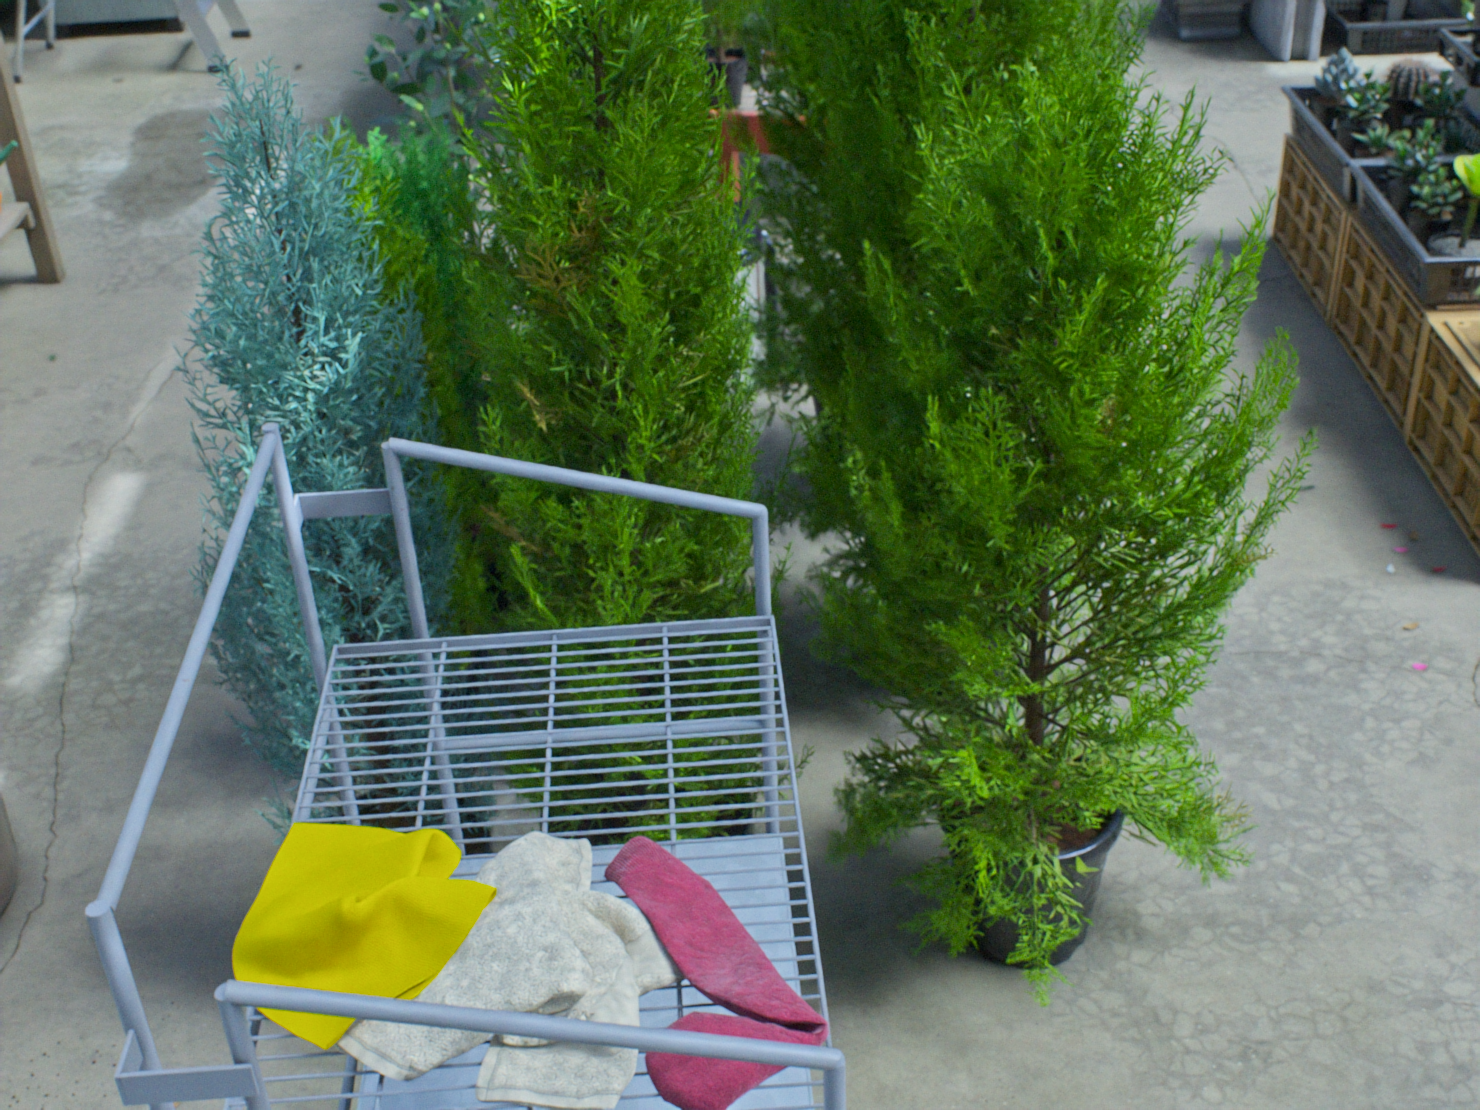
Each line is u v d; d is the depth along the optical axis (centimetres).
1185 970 225.6
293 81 572.3
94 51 612.1
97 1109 213.8
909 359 189.4
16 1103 215.2
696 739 195.9
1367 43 545.0
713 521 202.0
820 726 271.8
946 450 184.7
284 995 94.8
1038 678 206.3
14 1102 215.3
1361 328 367.5
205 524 332.3
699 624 156.6
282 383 177.2
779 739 269.5
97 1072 218.8
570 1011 113.8
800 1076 145.8
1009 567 187.2
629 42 157.3
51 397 381.4
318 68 583.6
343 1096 112.6
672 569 192.7
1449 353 317.7
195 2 572.8
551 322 176.0
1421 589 296.8
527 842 125.6
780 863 167.9
